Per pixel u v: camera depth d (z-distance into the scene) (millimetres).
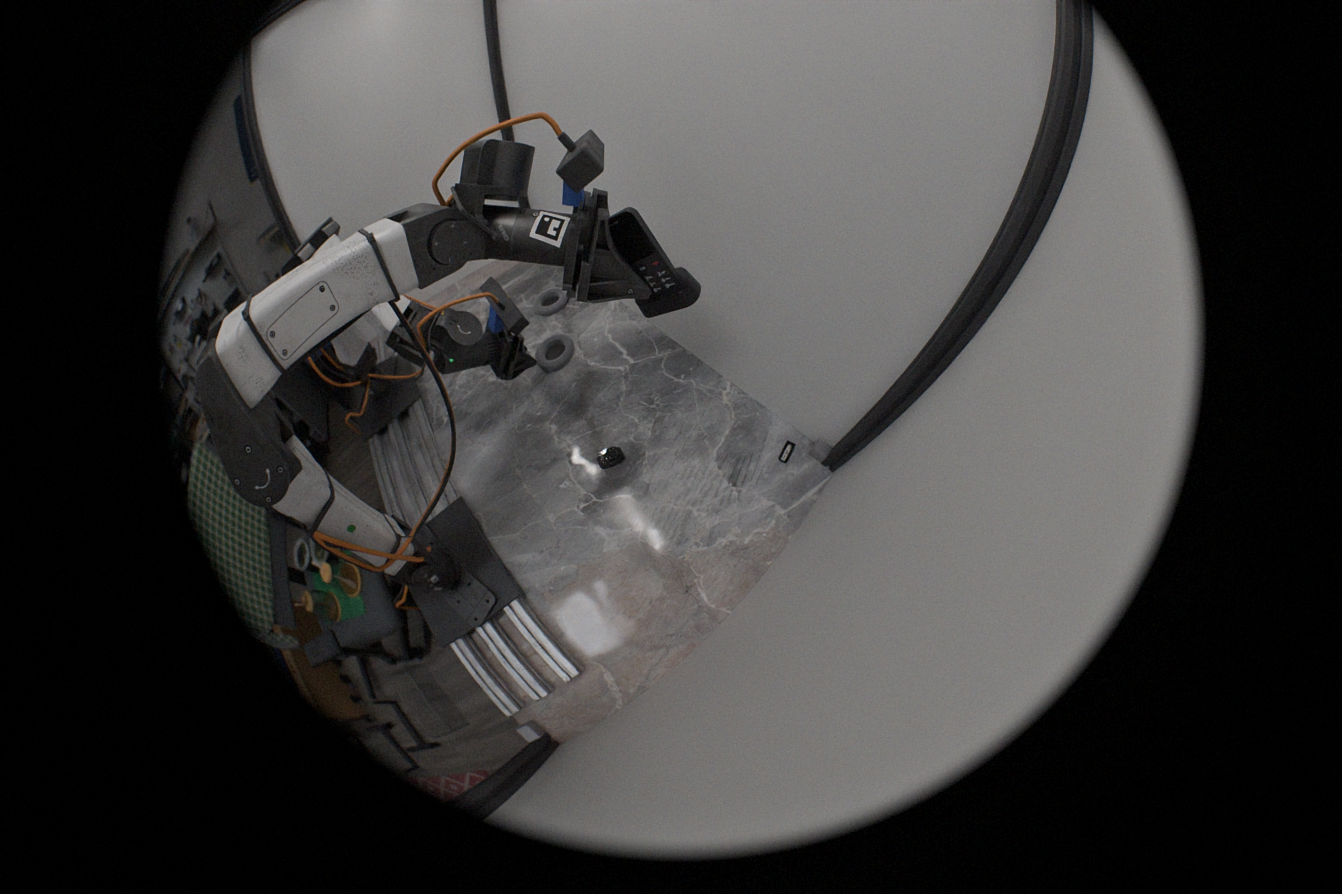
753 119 291
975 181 168
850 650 92
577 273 328
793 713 72
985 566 61
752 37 226
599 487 469
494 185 238
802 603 193
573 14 330
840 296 343
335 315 133
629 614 331
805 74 222
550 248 282
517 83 554
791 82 236
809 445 523
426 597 263
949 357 243
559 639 290
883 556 147
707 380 622
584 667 263
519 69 516
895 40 144
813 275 356
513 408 561
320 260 116
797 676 103
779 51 221
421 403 537
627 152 459
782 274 390
